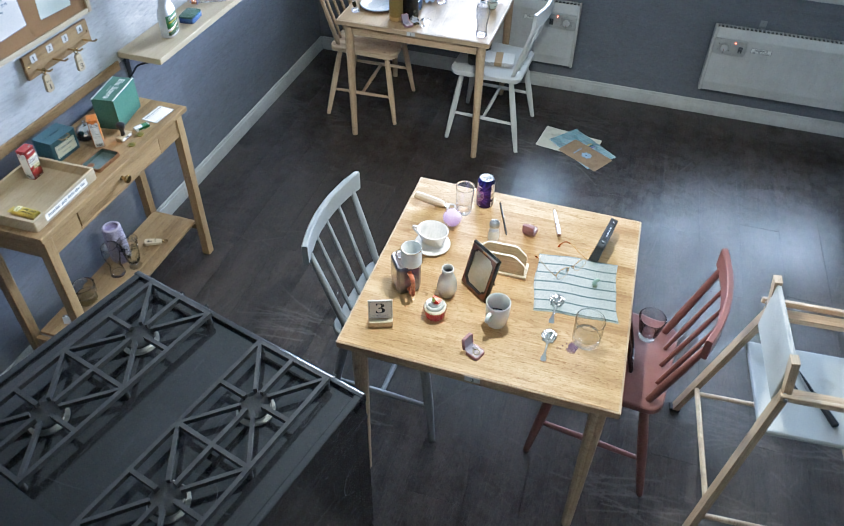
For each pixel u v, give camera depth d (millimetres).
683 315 2364
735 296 3201
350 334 2037
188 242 3357
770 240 3502
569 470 2519
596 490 2464
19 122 2488
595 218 2469
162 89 3245
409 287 2144
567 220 2456
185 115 3465
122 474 1472
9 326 2635
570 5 4135
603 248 2246
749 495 2468
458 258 2293
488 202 2468
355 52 3957
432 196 2480
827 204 3738
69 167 2448
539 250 2334
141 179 3102
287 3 4267
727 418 2705
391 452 2550
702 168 3950
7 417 1610
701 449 2371
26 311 2596
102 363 1689
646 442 2319
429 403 2480
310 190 3687
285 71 4425
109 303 1881
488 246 2250
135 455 1548
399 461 2524
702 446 2380
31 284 2700
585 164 3938
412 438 2596
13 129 2469
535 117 4299
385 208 3595
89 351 1759
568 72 4490
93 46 2763
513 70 3750
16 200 2342
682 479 2506
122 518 1441
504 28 4188
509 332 2062
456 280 2141
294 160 3884
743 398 2778
